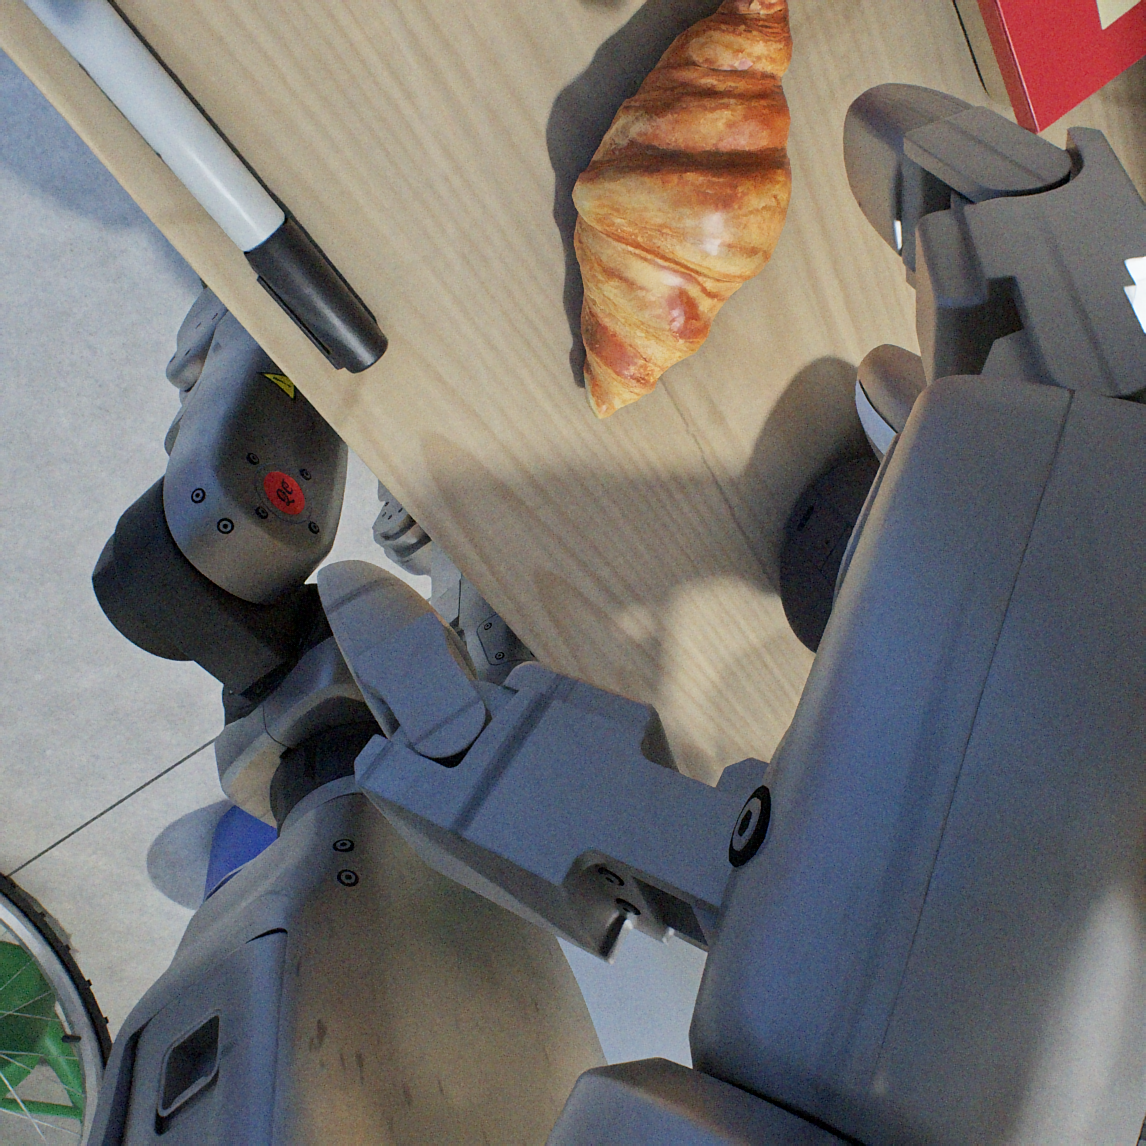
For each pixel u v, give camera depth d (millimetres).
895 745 81
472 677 150
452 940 354
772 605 404
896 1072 73
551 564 362
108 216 996
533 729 120
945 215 131
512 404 321
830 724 85
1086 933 71
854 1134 73
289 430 527
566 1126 79
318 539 505
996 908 74
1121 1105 73
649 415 337
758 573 392
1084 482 87
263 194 257
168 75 238
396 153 270
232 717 509
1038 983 72
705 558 380
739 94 256
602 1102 78
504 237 290
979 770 77
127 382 1095
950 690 80
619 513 357
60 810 1402
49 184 964
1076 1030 71
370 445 316
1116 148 328
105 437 1122
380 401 308
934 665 82
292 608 515
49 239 992
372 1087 276
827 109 295
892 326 344
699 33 255
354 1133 261
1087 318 104
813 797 84
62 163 957
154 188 258
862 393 201
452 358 307
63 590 1214
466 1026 321
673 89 258
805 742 87
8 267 995
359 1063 282
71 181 968
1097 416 91
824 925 79
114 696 1320
